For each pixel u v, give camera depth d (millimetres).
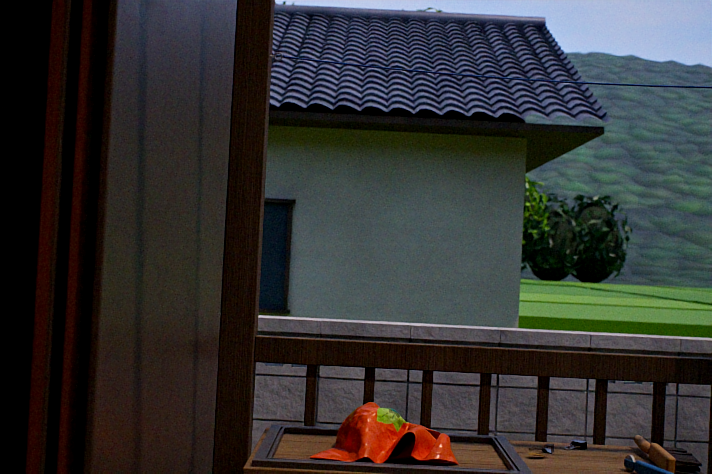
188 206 1630
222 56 1914
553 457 2132
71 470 1121
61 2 1132
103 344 1133
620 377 2368
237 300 2352
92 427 1110
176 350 1587
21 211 1278
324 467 1892
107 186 1117
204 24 1695
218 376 2348
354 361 2370
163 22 1367
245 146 2359
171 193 1483
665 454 2029
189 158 1617
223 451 2345
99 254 1114
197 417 1831
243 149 2359
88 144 1129
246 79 2362
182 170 1561
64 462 1121
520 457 2050
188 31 1553
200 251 1772
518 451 2180
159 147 1382
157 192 1384
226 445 2345
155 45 1324
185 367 1678
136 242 1271
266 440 2095
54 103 1129
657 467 1948
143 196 1298
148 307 1363
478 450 2172
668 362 2368
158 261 1414
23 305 1303
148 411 1397
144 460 1387
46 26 1339
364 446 1974
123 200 1193
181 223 1575
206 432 1952
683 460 2011
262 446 2029
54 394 1153
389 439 2039
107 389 1162
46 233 1127
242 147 2359
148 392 1391
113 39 1119
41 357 1124
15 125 1240
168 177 1455
